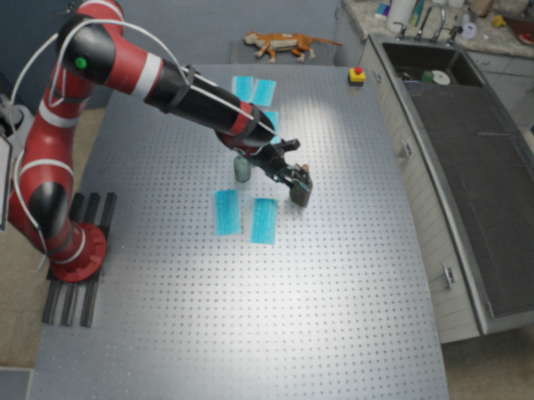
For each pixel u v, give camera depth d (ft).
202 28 7.033
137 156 3.903
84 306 2.838
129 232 3.374
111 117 4.243
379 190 3.785
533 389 4.948
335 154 4.035
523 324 2.757
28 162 2.154
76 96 2.155
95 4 1.644
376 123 4.360
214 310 3.004
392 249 3.400
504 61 5.859
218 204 3.595
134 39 7.038
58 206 2.193
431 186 3.724
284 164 2.974
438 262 3.612
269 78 4.746
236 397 2.609
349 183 3.817
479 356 5.298
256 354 2.812
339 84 4.751
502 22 5.985
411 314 3.038
